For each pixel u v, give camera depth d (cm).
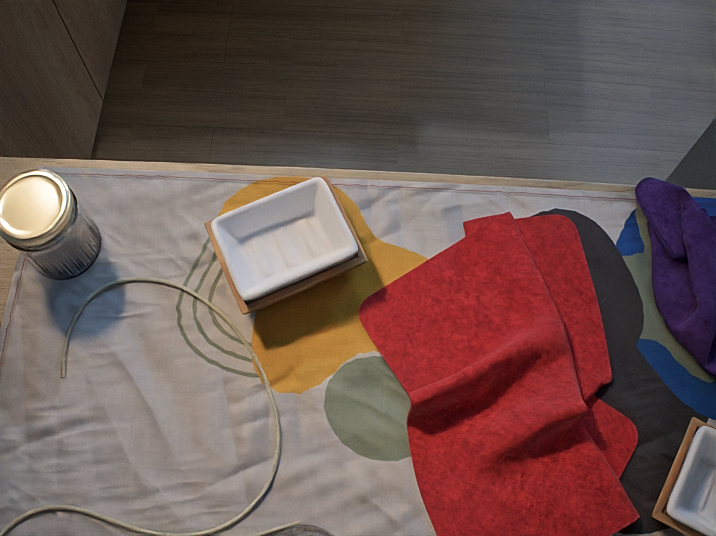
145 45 184.5
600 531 61.6
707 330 66.7
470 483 63.7
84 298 69.0
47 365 66.4
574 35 190.0
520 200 74.4
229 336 68.1
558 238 72.7
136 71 181.4
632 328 69.7
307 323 68.9
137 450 63.9
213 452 64.1
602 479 63.1
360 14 190.0
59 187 62.9
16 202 62.3
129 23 187.0
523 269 70.1
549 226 73.1
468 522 62.4
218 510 62.3
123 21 187.2
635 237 73.3
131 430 64.6
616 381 67.7
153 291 69.5
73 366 66.5
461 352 68.1
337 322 69.0
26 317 68.1
